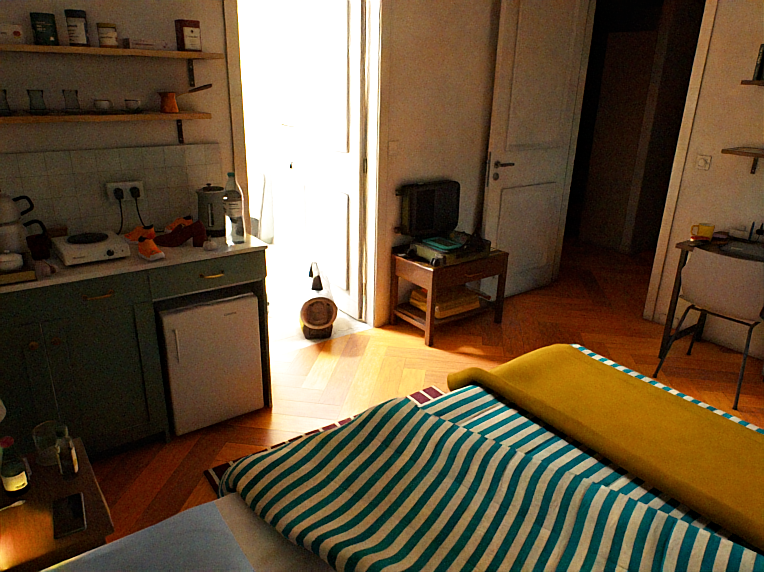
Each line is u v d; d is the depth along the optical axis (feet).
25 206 7.947
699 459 5.186
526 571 3.912
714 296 9.743
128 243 8.352
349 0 10.873
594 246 19.245
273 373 10.587
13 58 7.413
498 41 11.941
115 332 7.544
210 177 9.395
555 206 14.620
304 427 8.989
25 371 7.024
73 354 7.306
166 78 8.585
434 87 11.674
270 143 17.448
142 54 7.704
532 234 14.370
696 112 11.693
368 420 5.476
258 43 16.309
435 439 5.232
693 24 16.704
